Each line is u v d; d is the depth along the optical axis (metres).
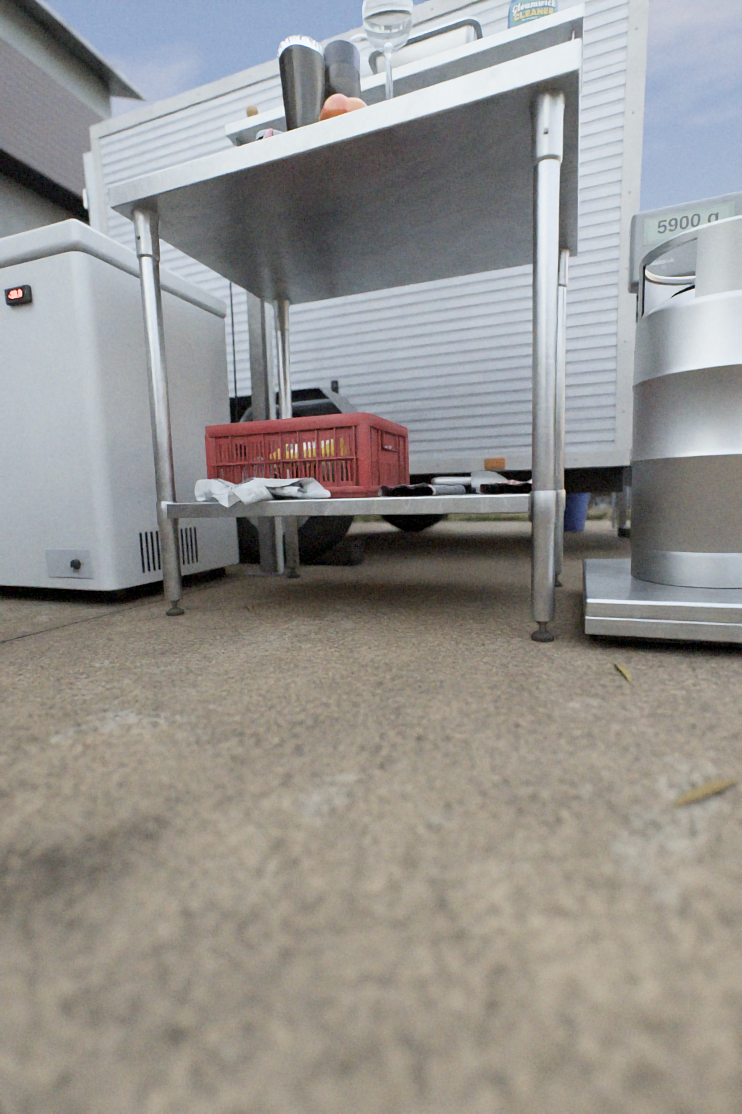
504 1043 0.232
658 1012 0.244
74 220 1.101
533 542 0.839
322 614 1.094
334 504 0.936
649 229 1.139
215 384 1.534
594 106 1.543
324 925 0.297
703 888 0.318
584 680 0.672
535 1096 0.212
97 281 1.150
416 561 1.906
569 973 0.264
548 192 0.764
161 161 2.067
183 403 1.410
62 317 1.144
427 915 0.303
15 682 0.719
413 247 1.197
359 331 1.872
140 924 0.301
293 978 0.265
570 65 0.713
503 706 0.599
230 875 0.339
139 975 0.269
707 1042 0.231
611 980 0.260
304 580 1.544
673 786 0.427
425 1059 0.226
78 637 0.953
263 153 0.880
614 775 0.446
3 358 1.221
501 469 1.758
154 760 0.493
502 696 0.628
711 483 0.821
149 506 1.303
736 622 0.726
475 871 0.337
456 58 1.117
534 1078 0.218
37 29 3.839
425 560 1.927
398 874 0.336
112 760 0.494
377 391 1.877
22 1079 0.223
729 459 0.807
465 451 1.798
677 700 0.599
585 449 1.664
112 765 0.485
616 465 1.636
